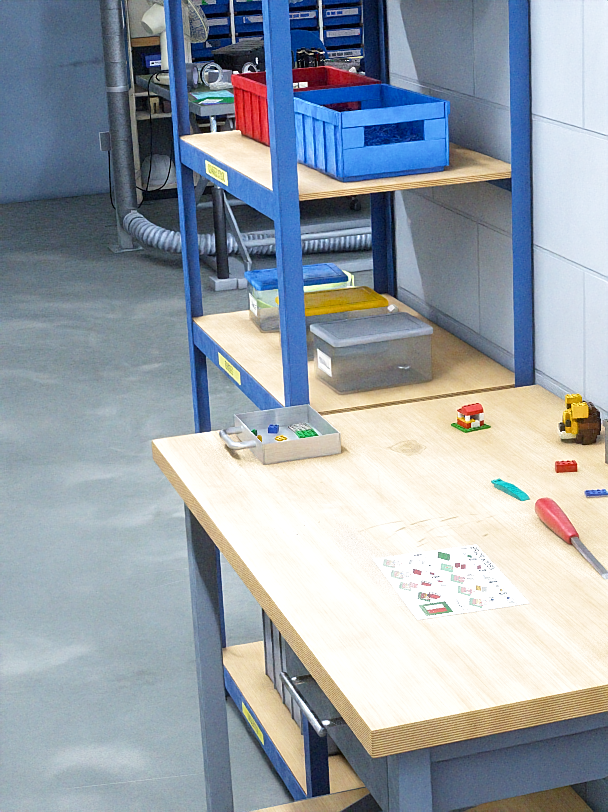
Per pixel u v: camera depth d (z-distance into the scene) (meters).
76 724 3.885
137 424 5.919
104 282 7.930
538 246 3.060
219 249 7.641
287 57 2.854
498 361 3.305
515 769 2.099
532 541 2.436
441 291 3.542
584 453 2.771
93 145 9.960
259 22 9.639
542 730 2.049
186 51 9.560
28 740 3.825
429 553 2.412
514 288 3.088
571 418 2.804
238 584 4.583
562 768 2.119
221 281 7.652
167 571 4.690
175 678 4.078
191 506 2.702
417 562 2.384
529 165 3.033
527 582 2.303
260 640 4.251
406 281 3.733
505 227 3.187
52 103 9.828
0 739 3.836
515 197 3.041
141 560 4.772
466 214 3.358
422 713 1.971
